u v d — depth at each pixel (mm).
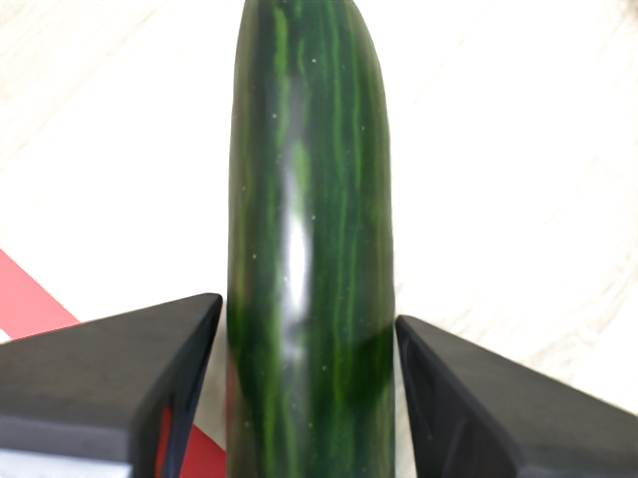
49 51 133
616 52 137
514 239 127
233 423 88
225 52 134
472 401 63
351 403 86
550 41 137
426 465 76
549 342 122
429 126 132
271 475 81
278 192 88
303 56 93
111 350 63
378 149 98
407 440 117
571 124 133
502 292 124
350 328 87
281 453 81
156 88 132
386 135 102
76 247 124
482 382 69
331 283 86
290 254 85
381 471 89
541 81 135
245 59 99
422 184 129
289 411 82
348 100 94
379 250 95
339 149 91
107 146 129
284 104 90
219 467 115
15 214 125
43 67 132
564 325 123
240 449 85
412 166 129
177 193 127
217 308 97
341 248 88
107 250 124
